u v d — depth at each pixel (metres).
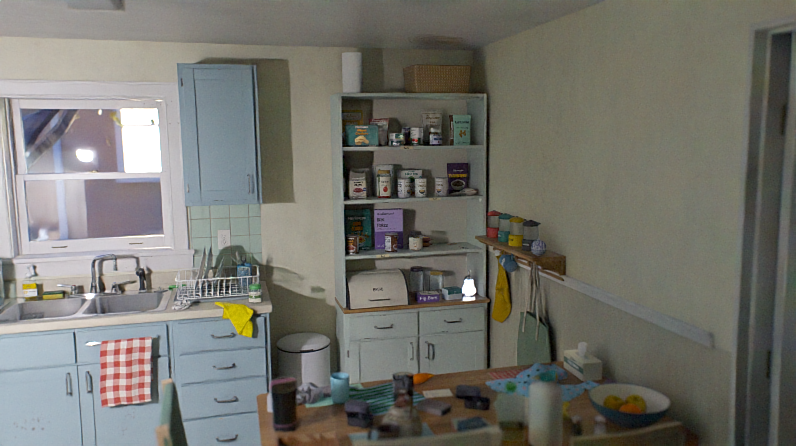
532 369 2.677
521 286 3.542
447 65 3.759
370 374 3.804
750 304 2.040
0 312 3.259
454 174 4.026
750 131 1.964
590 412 2.372
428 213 4.108
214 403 3.332
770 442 2.099
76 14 2.838
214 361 3.306
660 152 2.356
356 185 3.733
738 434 2.087
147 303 3.617
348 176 3.745
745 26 1.958
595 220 2.793
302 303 3.995
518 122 3.488
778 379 2.053
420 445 1.734
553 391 2.065
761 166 1.978
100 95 3.561
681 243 2.269
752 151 1.974
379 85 3.957
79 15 2.860
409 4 2.669
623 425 2.214
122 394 3.155
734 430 2.081
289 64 3.807
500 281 3.682
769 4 1.872
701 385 2.208
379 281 3.806
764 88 1.956
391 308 3.769
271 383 2.229
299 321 4.004
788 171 1.980
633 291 2.552
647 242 2.452
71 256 3.590
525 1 2.645
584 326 2.921
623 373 2.645
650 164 2.414
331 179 3.950
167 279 3.757
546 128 3.185
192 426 3.317
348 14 2.865
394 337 3.827
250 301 3.350
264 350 3.365
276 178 3.865
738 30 1.984
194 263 3.801
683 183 2.245
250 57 3.747
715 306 2.125
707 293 2.157
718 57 2.066
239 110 3.463
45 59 3.488
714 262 2.120
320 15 2.882
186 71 3.367
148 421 3.267
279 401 2.211
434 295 3.866
